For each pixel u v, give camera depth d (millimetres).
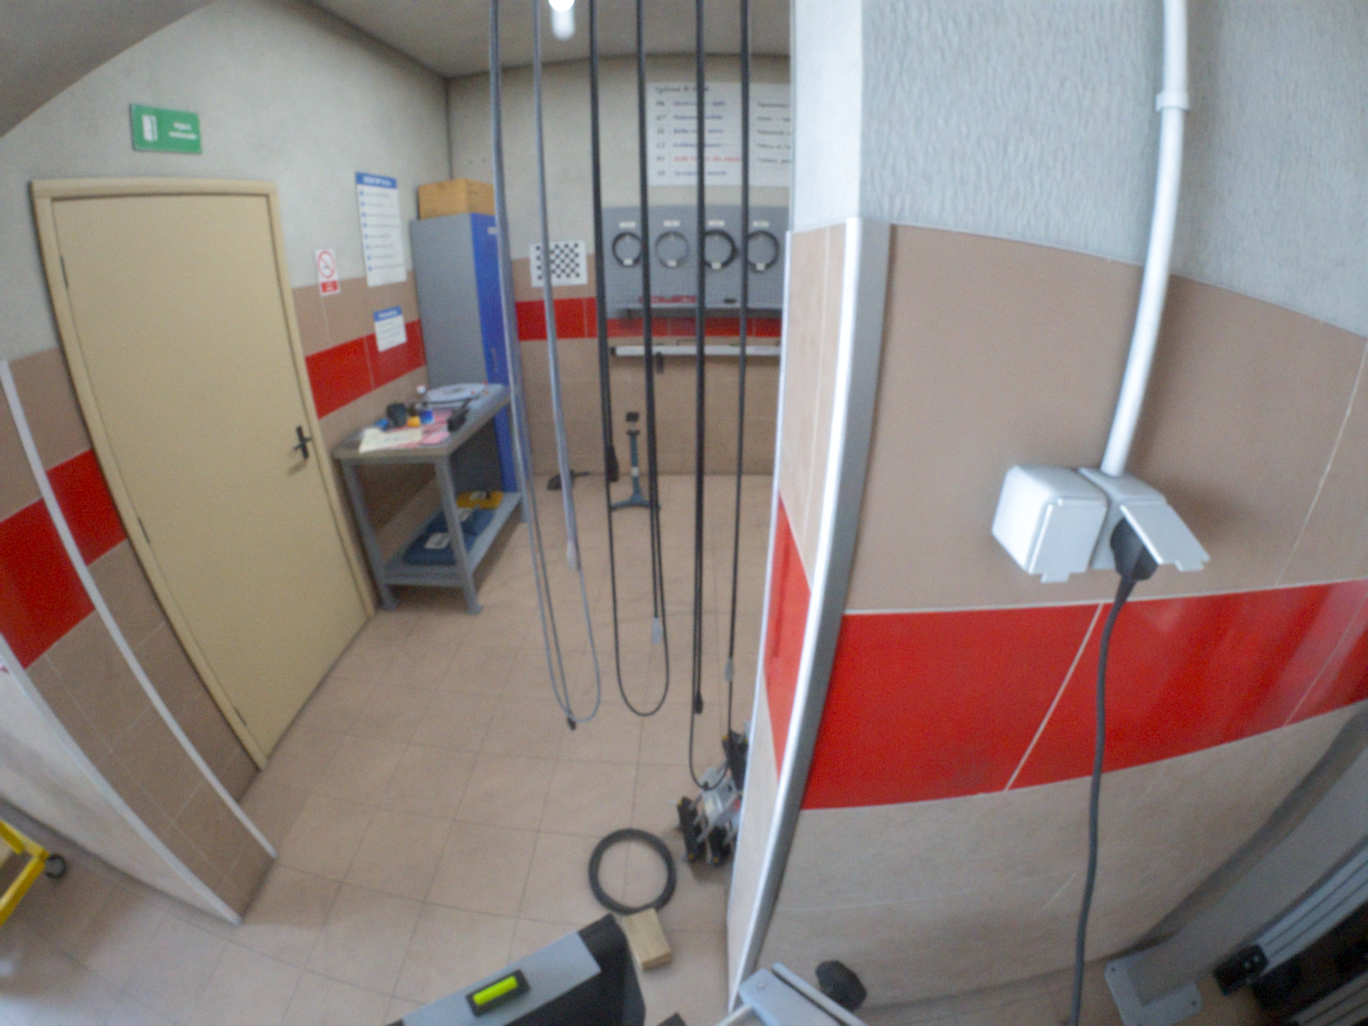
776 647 666
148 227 1103
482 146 3081
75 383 939
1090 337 321
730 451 4073
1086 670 469
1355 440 330
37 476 701
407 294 2821
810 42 384
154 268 1161
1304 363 304
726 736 1476
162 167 1094
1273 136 228
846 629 446
